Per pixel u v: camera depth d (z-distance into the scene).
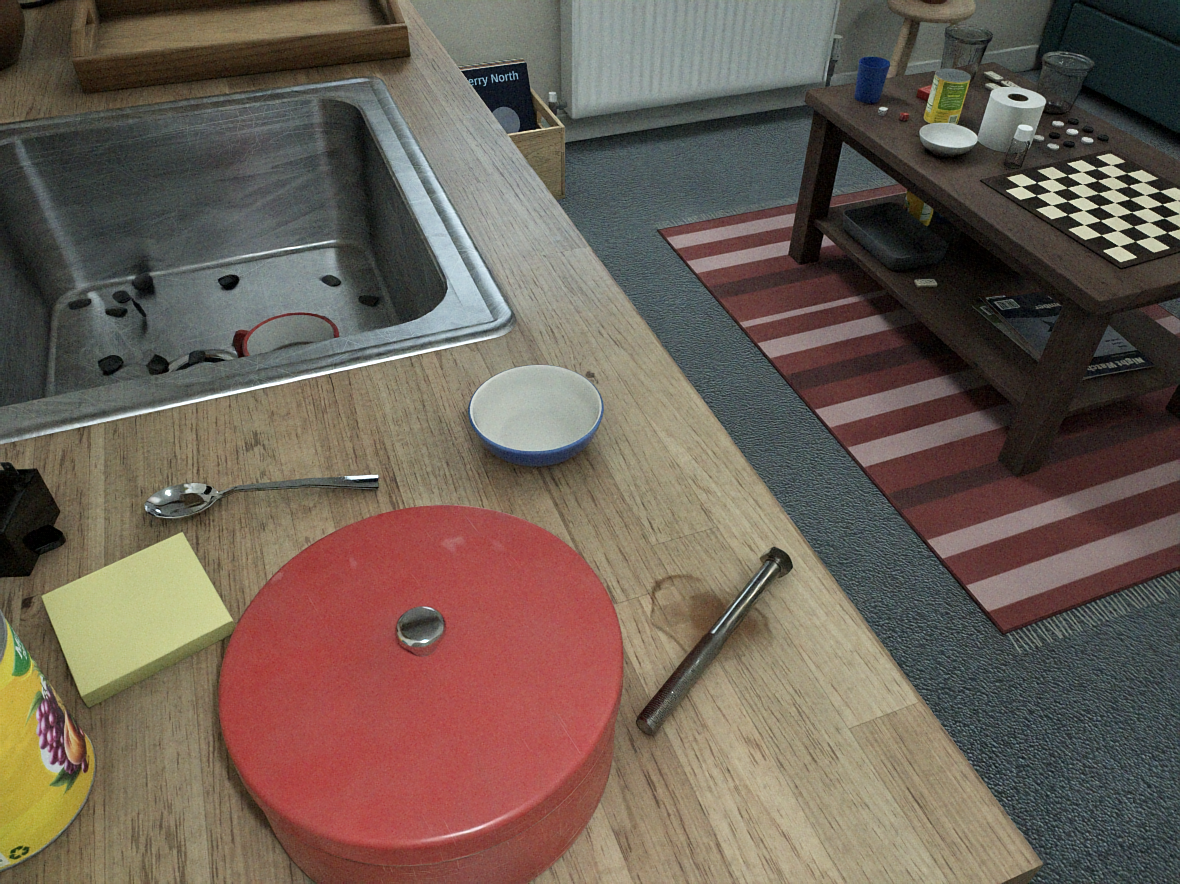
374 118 0.952
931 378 2.094
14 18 1.022
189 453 0.583
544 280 0.735
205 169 0.997
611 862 0.397
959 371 2.115
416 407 0.618
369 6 1.192
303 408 0.616
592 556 0.524
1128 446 1.933
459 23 2.633
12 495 0.508
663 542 0.533
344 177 1.048
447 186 0.849
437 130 0.938
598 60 2.718
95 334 0.958
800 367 2.119
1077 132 2.023
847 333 2.219
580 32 2.650
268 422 0.606
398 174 0.861
